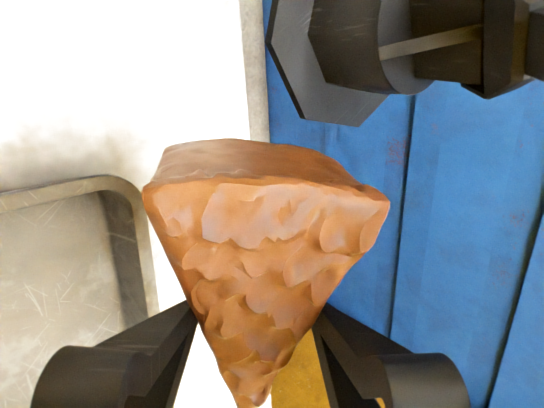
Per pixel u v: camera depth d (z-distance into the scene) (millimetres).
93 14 236
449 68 305
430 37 278
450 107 839
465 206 880
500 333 903
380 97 429
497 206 820
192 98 295
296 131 1326
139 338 114
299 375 1190
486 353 950
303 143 1315
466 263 921
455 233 921
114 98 258
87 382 85
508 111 747
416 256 1039
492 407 973
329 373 133
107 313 299
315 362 1231
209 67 296
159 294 330
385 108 989
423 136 914
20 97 225
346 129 1121
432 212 956
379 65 301
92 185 218
